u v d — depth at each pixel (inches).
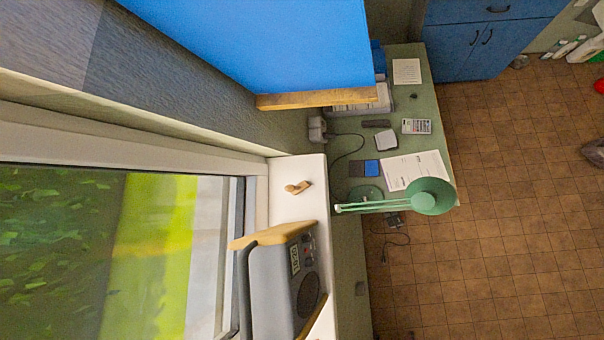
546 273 54.31
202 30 9.21
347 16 9.10
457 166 61.65
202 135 12.35
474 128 64.64
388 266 54.99
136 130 10.35
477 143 63.41
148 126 10.23
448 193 15.56
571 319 51.69
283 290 12.73
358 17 9.20
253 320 12.31
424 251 55.85
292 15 8.82
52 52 6.26
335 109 33.71
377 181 30.99
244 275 11.44
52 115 7.77
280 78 13.56
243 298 11.11
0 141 6.47
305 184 19.58
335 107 33.80
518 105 66.52
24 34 5.80
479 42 47.40
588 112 65.74
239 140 14.10
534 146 63.04
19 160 7.11
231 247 12.98
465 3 36.53
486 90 67.96
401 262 55.21
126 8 8.37
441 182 16.27
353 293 37.98
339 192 30.62
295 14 8.78
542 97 67.18
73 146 7.97
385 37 58.00
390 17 51.20
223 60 11.33
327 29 9.74
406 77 35.38
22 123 6.95
